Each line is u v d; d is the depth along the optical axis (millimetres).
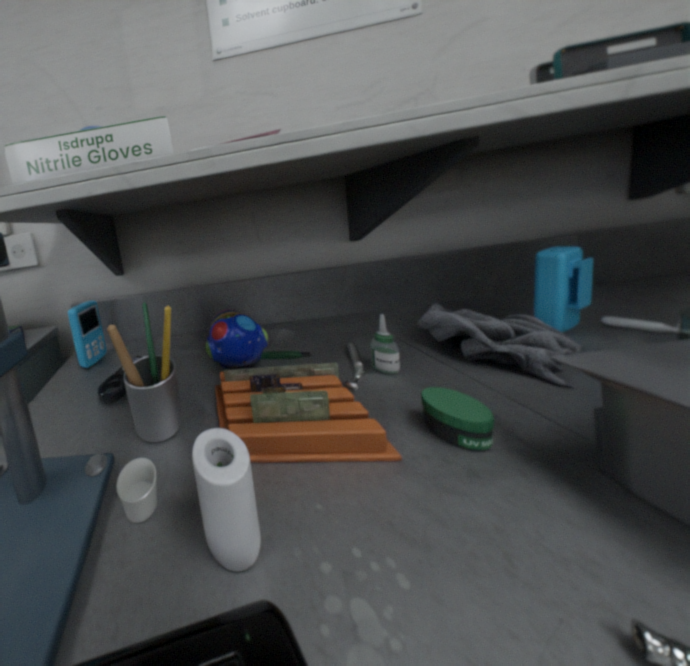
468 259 476
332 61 479
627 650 117
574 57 295
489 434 210
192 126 514
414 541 164
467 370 304
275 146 253
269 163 256
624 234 450
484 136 299
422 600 140
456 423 215
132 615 152
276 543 174
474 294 483
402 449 224
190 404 323
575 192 477
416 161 348
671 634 119
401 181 376
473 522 169
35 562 176
